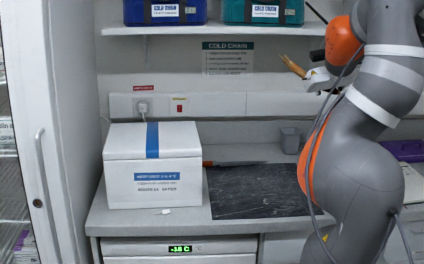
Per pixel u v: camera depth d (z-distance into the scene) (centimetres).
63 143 113.1
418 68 73.6
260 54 168.4
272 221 124.5
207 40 164.8
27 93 100.6
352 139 79.6
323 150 80.7
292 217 126.4
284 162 162.8
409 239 135.3
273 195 138.8
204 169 156.5
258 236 133.7
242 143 179.8
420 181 144.6
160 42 163.6
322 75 129.1
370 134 82.7
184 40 164.0
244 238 128.9
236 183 146.4
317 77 128.8
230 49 166.4
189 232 123.3
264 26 142.0
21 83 99.7
